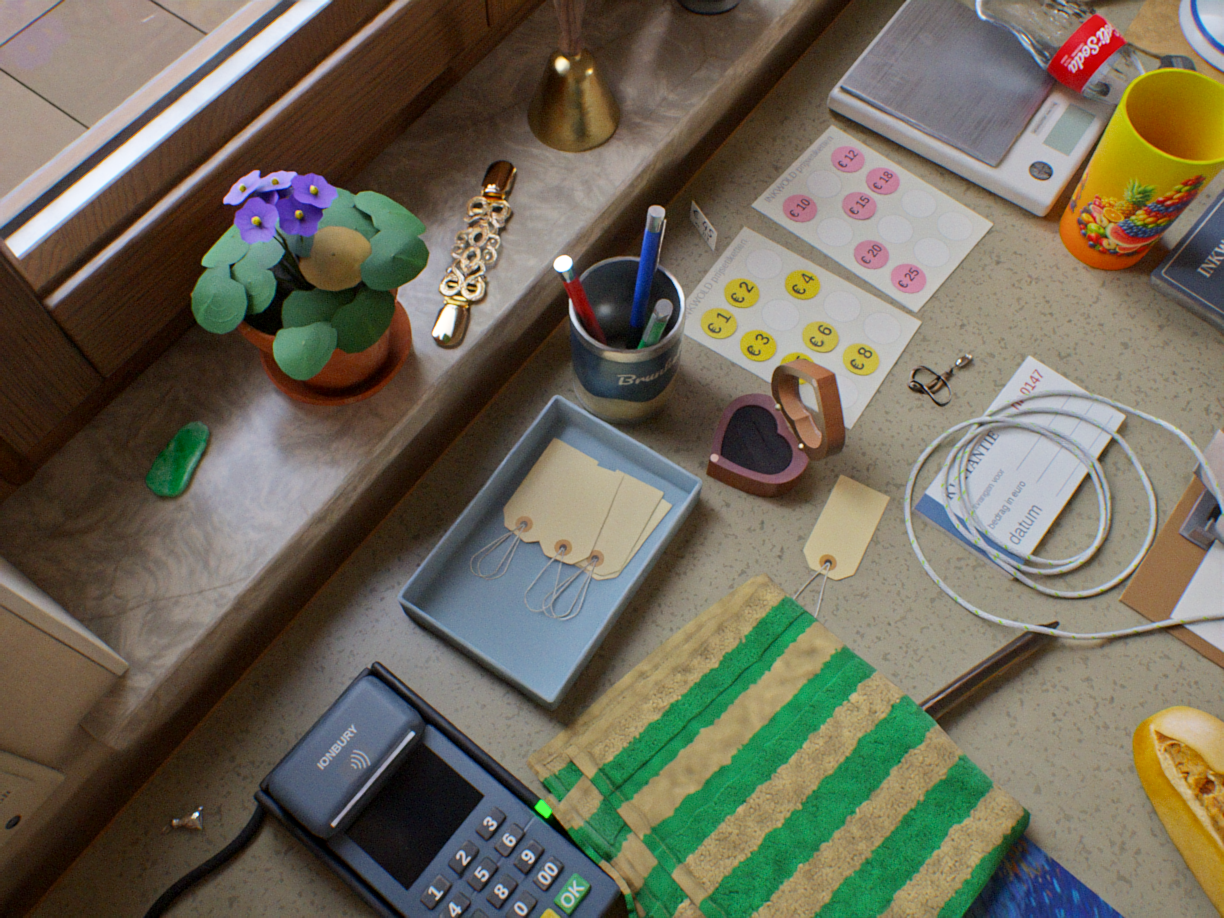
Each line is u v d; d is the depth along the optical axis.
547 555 0.677
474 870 0.568
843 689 0.625
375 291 0.564
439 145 0.735
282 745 0.630
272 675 0.648
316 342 0.549
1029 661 0.657
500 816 0.579
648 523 0.689
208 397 0.647
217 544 0.605
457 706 0.641
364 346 0.565
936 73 0.834
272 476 0.624
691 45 0.778
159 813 0.613
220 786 0.620
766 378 0.741
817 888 0.582
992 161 0.797
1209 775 0.578
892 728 0.610
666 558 0.684
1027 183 0.794
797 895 0.580
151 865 0.601
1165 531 0.692
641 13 0.792
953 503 0.695
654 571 0.680
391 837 0.575
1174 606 0.670
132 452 0.630
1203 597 0.672
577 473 0.702
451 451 0.716
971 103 0.821
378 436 0.636
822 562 0.683
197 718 0.676
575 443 0.715
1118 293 0.777
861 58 0.848
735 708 0.628
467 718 0.638
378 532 0.690
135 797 0.617
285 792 0.570
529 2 0.780
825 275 0.780
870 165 0.825
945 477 0.699
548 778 0.604
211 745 0.630
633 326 0.699
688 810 0.602
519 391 0.736
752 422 0.704
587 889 0.564
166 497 0.618
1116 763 0.631
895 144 0.836
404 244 0.568
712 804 0.603
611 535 0.684
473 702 0.643
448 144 0.735
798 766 0.610
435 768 0.591
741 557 0.685
